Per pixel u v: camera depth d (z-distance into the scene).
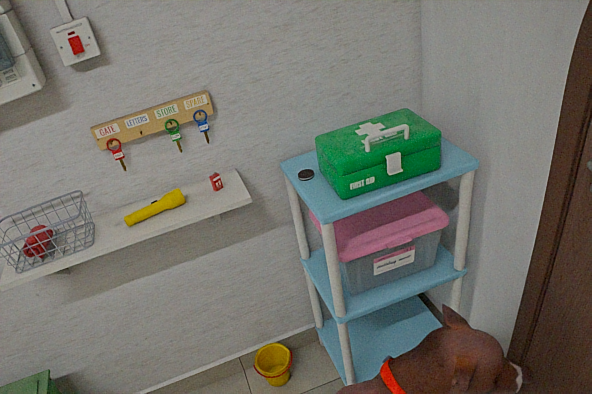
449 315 1.008
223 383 1.768
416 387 0.978
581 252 0.908
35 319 1.354
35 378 1.348
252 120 1.197
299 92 1.192
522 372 0.963
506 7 0.865
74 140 1.085
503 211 1.133
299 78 1.170
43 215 1.171
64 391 1.570
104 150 1.123
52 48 0.951
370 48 1.181
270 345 1.716
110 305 1.411
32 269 1.076
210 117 1.157
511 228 1.124
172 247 1.355
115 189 1.192
